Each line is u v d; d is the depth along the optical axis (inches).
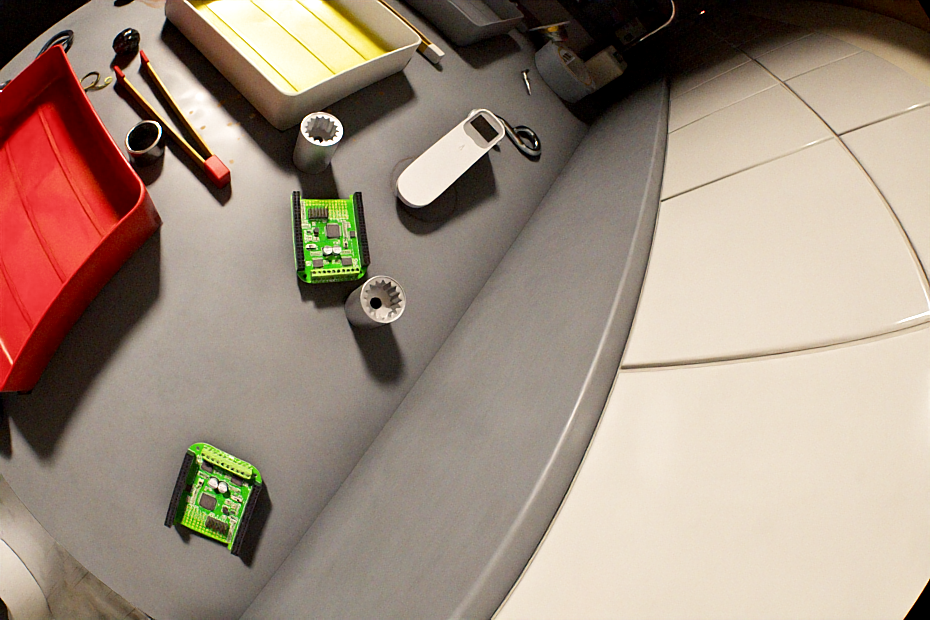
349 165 10.51
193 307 7.35
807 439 2.15
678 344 4.94
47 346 4.14
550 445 4.76
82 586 4.01
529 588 3.52
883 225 2.05
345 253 9.52
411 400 9.53
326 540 6.62
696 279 5.55
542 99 17.81
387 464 7.68
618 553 3.13
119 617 4.50
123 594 3.74
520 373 6.79
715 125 8.68
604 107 22.35
